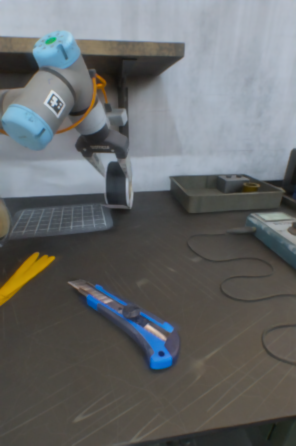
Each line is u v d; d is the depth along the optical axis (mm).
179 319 293
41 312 305
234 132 760
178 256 424
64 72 323
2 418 198
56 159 723
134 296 332
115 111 469
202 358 246
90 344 262
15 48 410
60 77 319
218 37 645
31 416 200
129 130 716
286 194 739
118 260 413
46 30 592
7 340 267
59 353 252
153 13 605
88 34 606
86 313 303
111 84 659
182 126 731
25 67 539
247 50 667
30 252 438
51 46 310
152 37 626
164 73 664
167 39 632
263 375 229
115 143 454
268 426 317
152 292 339
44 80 309
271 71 698
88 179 762
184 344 261
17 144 691
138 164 763
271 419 197
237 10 626
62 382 225
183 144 755
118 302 304
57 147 709
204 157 781
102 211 613
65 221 557
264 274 374
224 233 473
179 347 243
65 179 752
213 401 209
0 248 451
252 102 728
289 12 643
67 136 700
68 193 772
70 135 700
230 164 803
